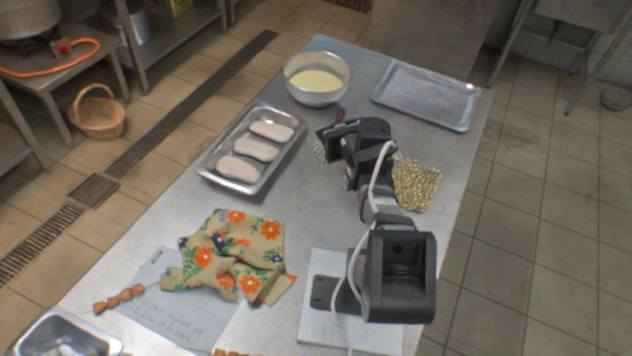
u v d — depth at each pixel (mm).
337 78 1385
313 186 1109
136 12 2425
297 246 985
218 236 925
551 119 2782
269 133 1200
